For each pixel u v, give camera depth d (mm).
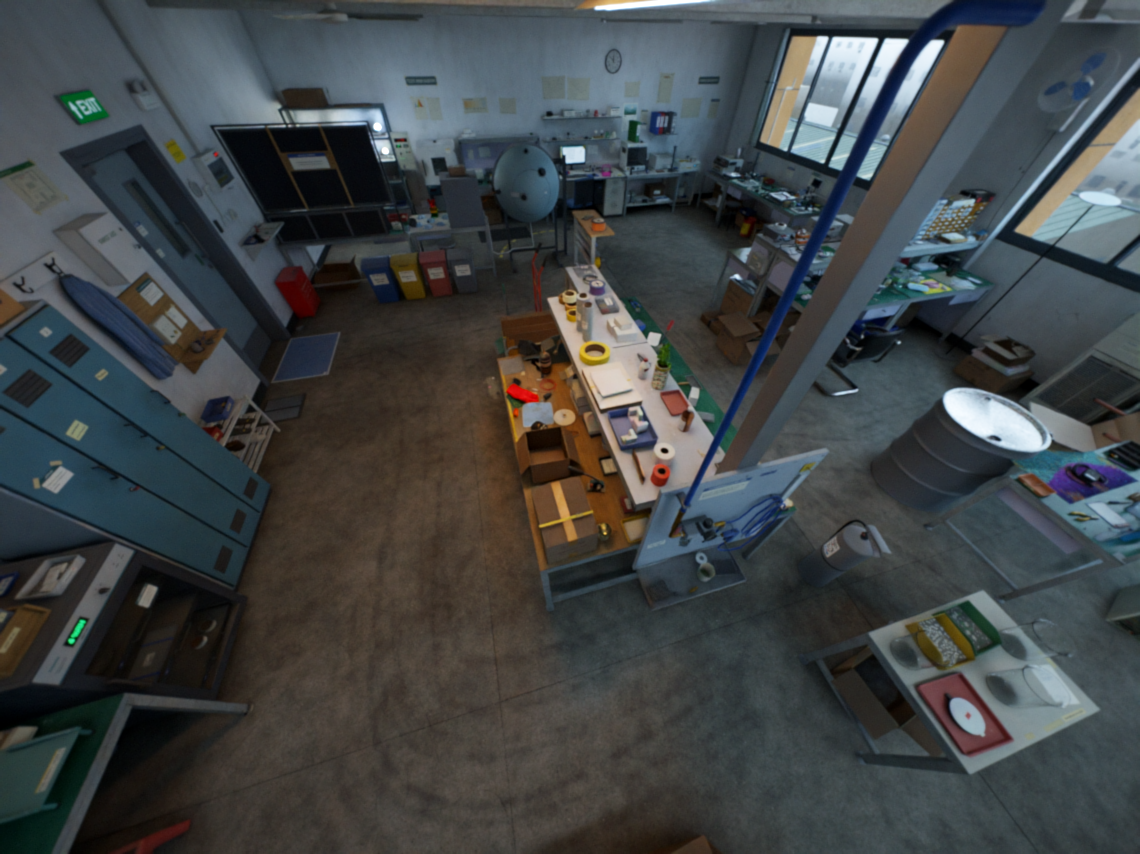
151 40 3324
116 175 2922
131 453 1989
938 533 2896
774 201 6059
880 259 713
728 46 6630
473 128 6507
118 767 1937
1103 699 2184
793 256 3744
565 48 6071
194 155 3566
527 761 1970
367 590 2556
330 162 4258
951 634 1742
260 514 2904
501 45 5845
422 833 1791
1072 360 3722
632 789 1903
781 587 2601
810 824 1826
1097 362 3369
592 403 2015
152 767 1939
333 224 4711
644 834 1797
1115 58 2987
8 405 1537
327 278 5202
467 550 2758
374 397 3877
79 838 1768
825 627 2430
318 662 2265
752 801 1878
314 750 1991
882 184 650
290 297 4649
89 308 2274
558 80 6341
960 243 4024
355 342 4542
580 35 6006
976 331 4413
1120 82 3105
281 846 1758
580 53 6165
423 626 2407
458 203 4921
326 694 2157
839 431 3622
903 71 410
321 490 3098
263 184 4251
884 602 2541
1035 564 2735
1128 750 2029
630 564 2700
